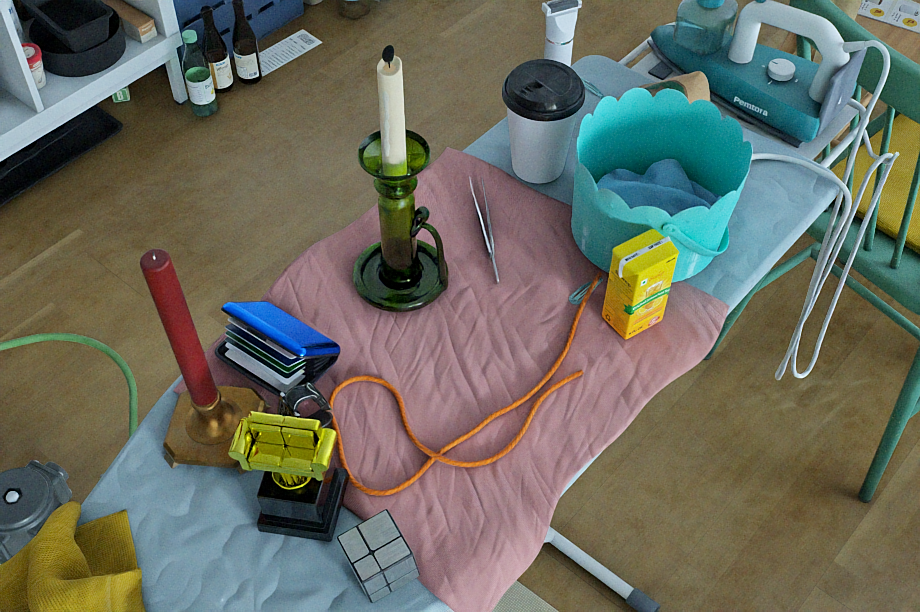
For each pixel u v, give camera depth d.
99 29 2.426
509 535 1.009
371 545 0.947
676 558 1.967
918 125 1.993
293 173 2.593
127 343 2.267
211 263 2.409
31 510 1.332
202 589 0.977
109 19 2.578
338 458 1.063
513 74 1.235
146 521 1.020
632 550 1.976
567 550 1.949
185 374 0.986
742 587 1.932
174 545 1.004
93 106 2.710
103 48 2.466
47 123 2.436
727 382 2.215
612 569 1.952
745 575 1.947
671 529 2.004
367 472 1.053
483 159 1.336
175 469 1.055
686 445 2.119
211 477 1.050
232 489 1.042
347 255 1.232
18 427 2.134
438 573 0.984
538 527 1.018
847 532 2.003
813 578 1.944
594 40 2.927
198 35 2.735
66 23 2.499
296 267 1.220
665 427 2.145
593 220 1.173
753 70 1.399
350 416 1.093
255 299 2.345
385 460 1.062
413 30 2.949
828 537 1.996
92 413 2.156
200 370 0.985
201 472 1.053
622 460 2.097
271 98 2.766
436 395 1.112
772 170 1.328
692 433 2.137
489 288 1.203
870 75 1.503
